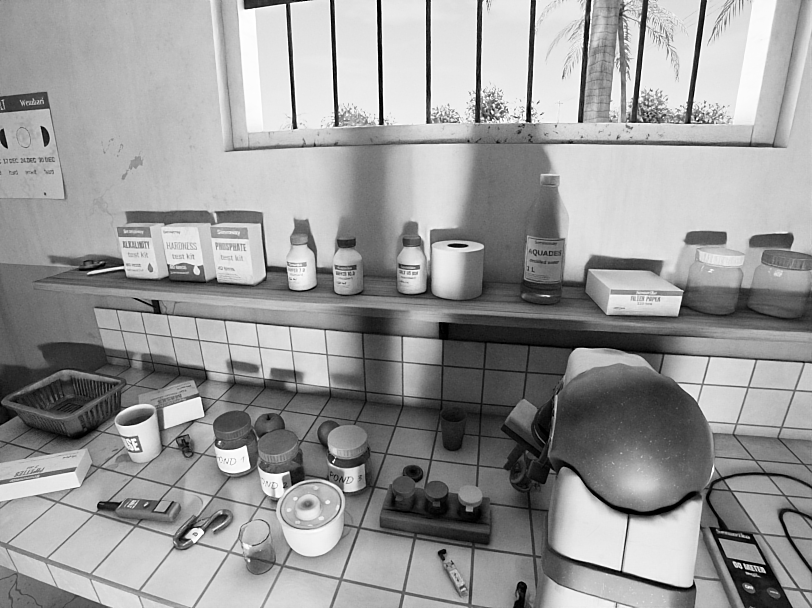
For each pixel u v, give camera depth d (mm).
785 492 713
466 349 964
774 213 742
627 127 793
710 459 197
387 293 844
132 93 966
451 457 859
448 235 903
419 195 890
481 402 998
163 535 664
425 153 860
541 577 226
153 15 895
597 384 222
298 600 563
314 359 1067
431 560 626
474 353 962
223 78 930
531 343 934
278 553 638
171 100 949
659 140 786
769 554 598
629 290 689
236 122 972
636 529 194
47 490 741
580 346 911
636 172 779
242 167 961
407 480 705
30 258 1219
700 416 203
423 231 912
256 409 1034
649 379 215
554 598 202
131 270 972
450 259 779
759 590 518
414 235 838
